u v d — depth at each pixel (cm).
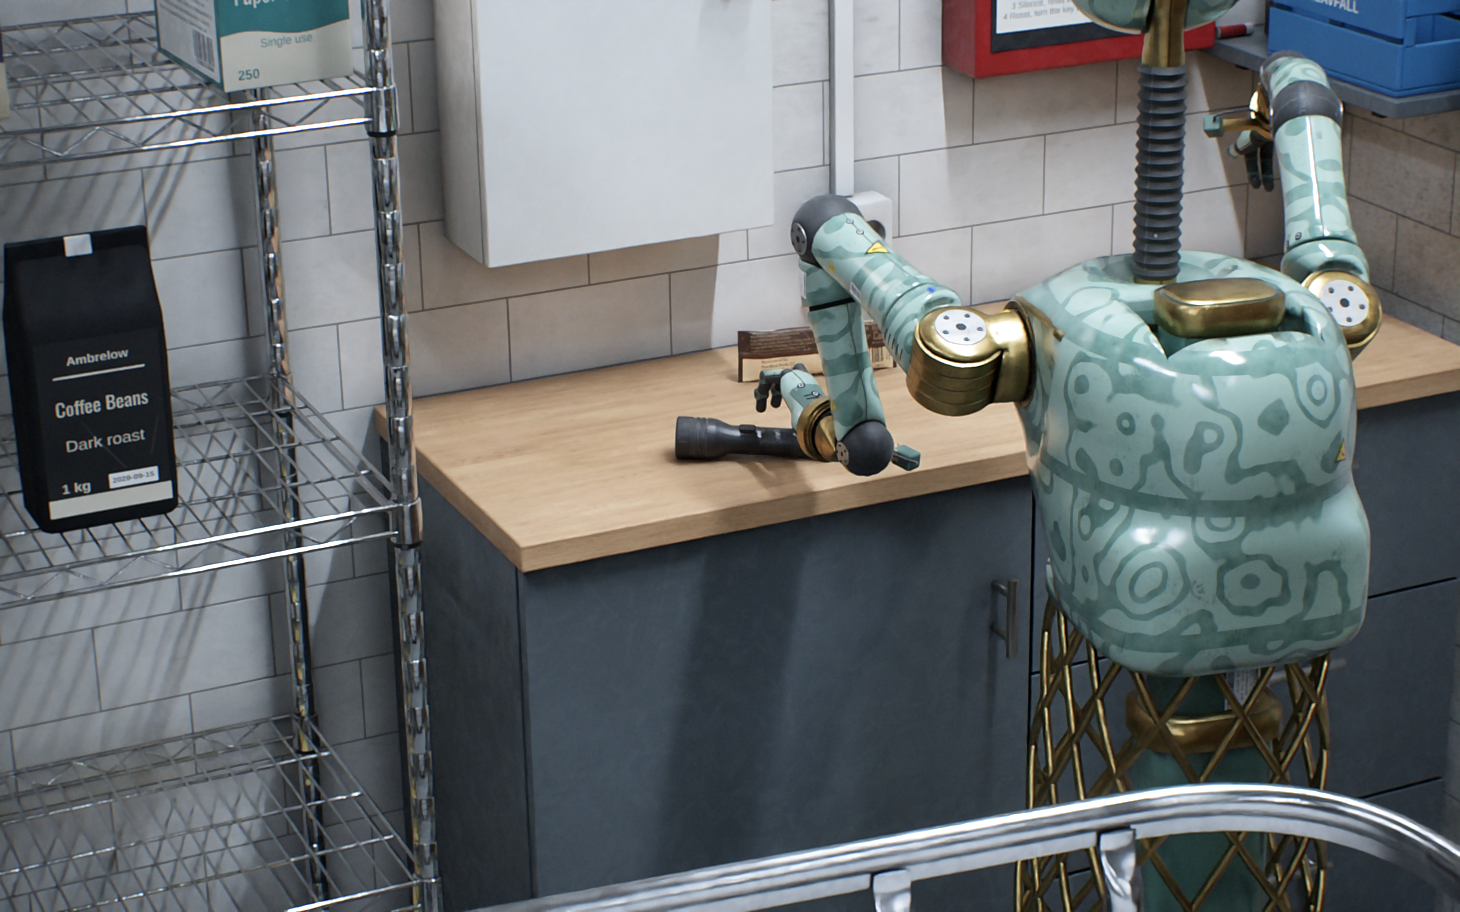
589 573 289.9
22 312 263.7
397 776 338.5
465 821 317.8
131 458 271.4
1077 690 321.6
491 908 159.0
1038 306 259.5
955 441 308.7
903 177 342.7
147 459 272.1
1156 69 255.0
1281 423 243.2
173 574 268.8
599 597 291.2
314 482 284.0
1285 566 247.8
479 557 297.8
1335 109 280.3
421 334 322.2
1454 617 342.9
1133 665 250.1
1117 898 169.6
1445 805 361.7
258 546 321.7
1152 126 256.7
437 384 324.9
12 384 270.1
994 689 316.5
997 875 324.9
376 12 260.2
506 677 296.2
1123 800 170.0
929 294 263.2
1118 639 249.7
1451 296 344.1
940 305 264.0
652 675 296.9
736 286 337.6
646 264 331.6
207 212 307.1
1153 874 264.5
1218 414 242.3
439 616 314.1
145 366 269.2
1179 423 243.1
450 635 311.5
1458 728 356.7
